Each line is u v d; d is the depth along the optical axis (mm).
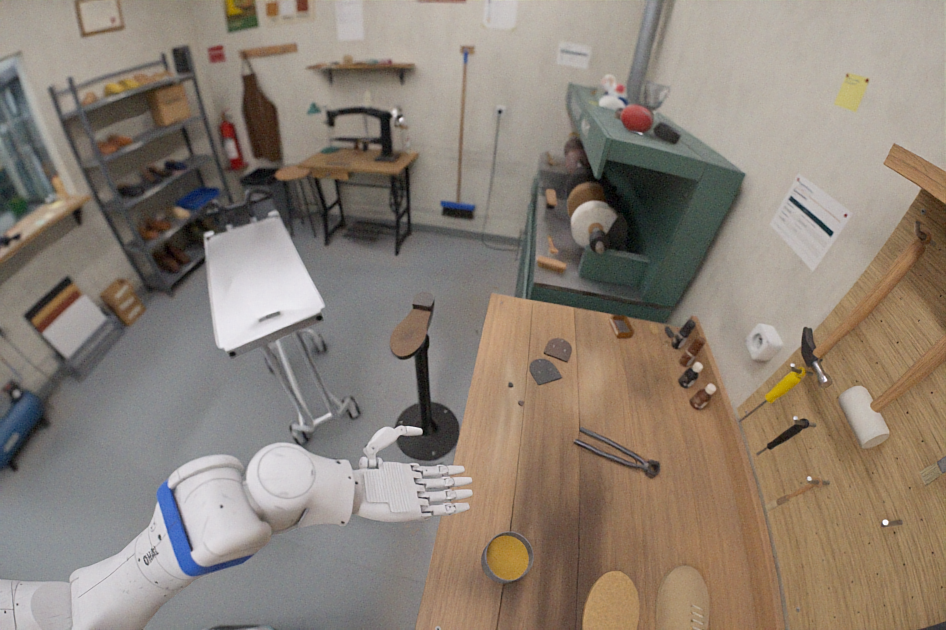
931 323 275
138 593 216
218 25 1931
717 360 861
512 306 1063
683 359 913
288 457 315
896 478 285
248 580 1062
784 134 638
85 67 1239
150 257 1953
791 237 621
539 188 1847
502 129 2327
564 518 612
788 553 438
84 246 1622
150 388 1635
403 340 991
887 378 342
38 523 911
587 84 1999
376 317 2234
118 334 1842
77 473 1170
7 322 1130
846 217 463
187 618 889
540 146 2364
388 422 1687
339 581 1127
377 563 1199
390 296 2398
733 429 704
